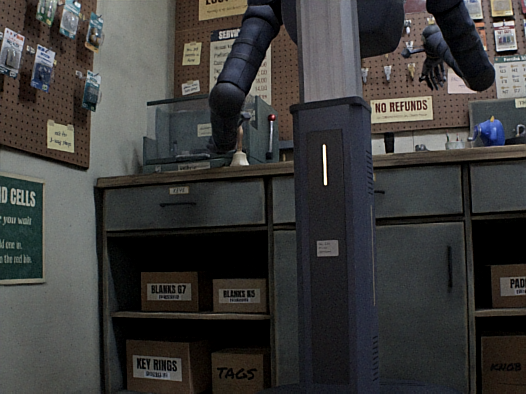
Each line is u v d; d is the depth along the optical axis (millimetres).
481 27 2329
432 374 1723
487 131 1831
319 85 1265
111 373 2106
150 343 2140
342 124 1218
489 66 1529
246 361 2046
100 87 2244
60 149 1960
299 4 1311
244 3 2712
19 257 1741
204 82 2733
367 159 1233
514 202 1703
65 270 1973
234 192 1987
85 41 2125
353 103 1213
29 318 1772
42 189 1870
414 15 2456
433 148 2394
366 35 1368
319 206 1220
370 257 1201
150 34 2658
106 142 2272
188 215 2031
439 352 1724
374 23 1335
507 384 1753
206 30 2762
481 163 1746
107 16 2305
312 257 1215
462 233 1742
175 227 2042
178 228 2104
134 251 2337
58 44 1965
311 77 1275
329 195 1213
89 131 2135
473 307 1728
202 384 2148
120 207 2120
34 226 1821
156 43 2712
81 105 2091
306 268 1220
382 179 1837
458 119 2354
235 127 1603
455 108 2362
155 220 2069
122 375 2176
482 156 1739
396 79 2453
